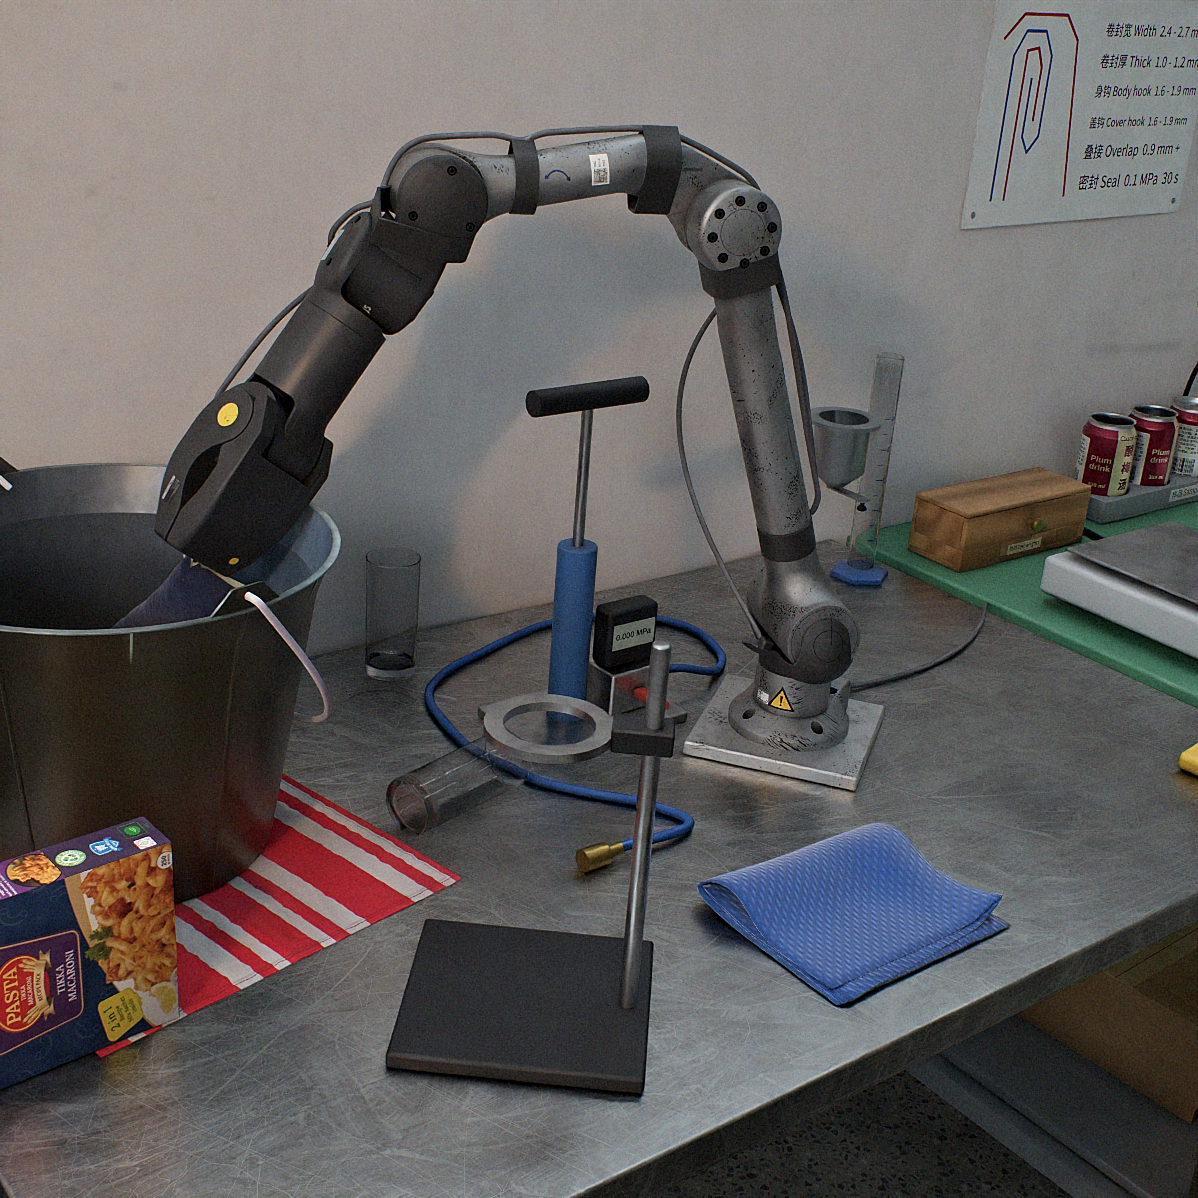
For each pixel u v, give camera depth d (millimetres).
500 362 1595
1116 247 2120
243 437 1166
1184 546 1811
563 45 1512
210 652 1067
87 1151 939
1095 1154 1916
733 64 1639
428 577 1634
